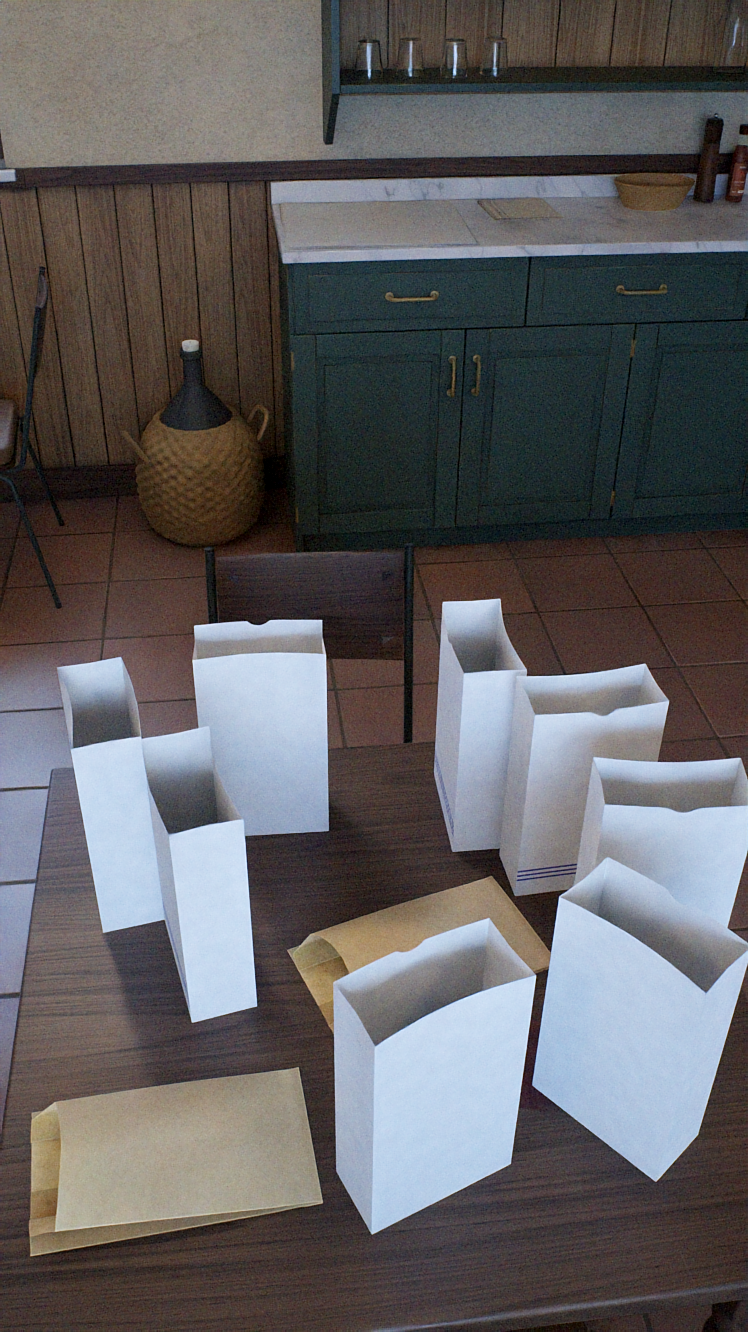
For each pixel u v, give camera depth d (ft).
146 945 4.497
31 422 12.270
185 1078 4.018
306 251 9.942
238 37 10.468
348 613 6.659
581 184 11.427
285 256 9.934
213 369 12.188
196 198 11.213
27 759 9.221
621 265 10.394
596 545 12.027
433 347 10.619
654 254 10.373
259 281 11.733
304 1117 3.883
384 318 10.399
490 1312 3.380
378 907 4.664
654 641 10.610
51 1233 3.559
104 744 4.068
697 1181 3.716
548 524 12.002
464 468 11.343
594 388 11.043
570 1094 3.859
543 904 4.682
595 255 10.316
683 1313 5.784
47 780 9.022
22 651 10.422
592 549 11.960
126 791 4.204
